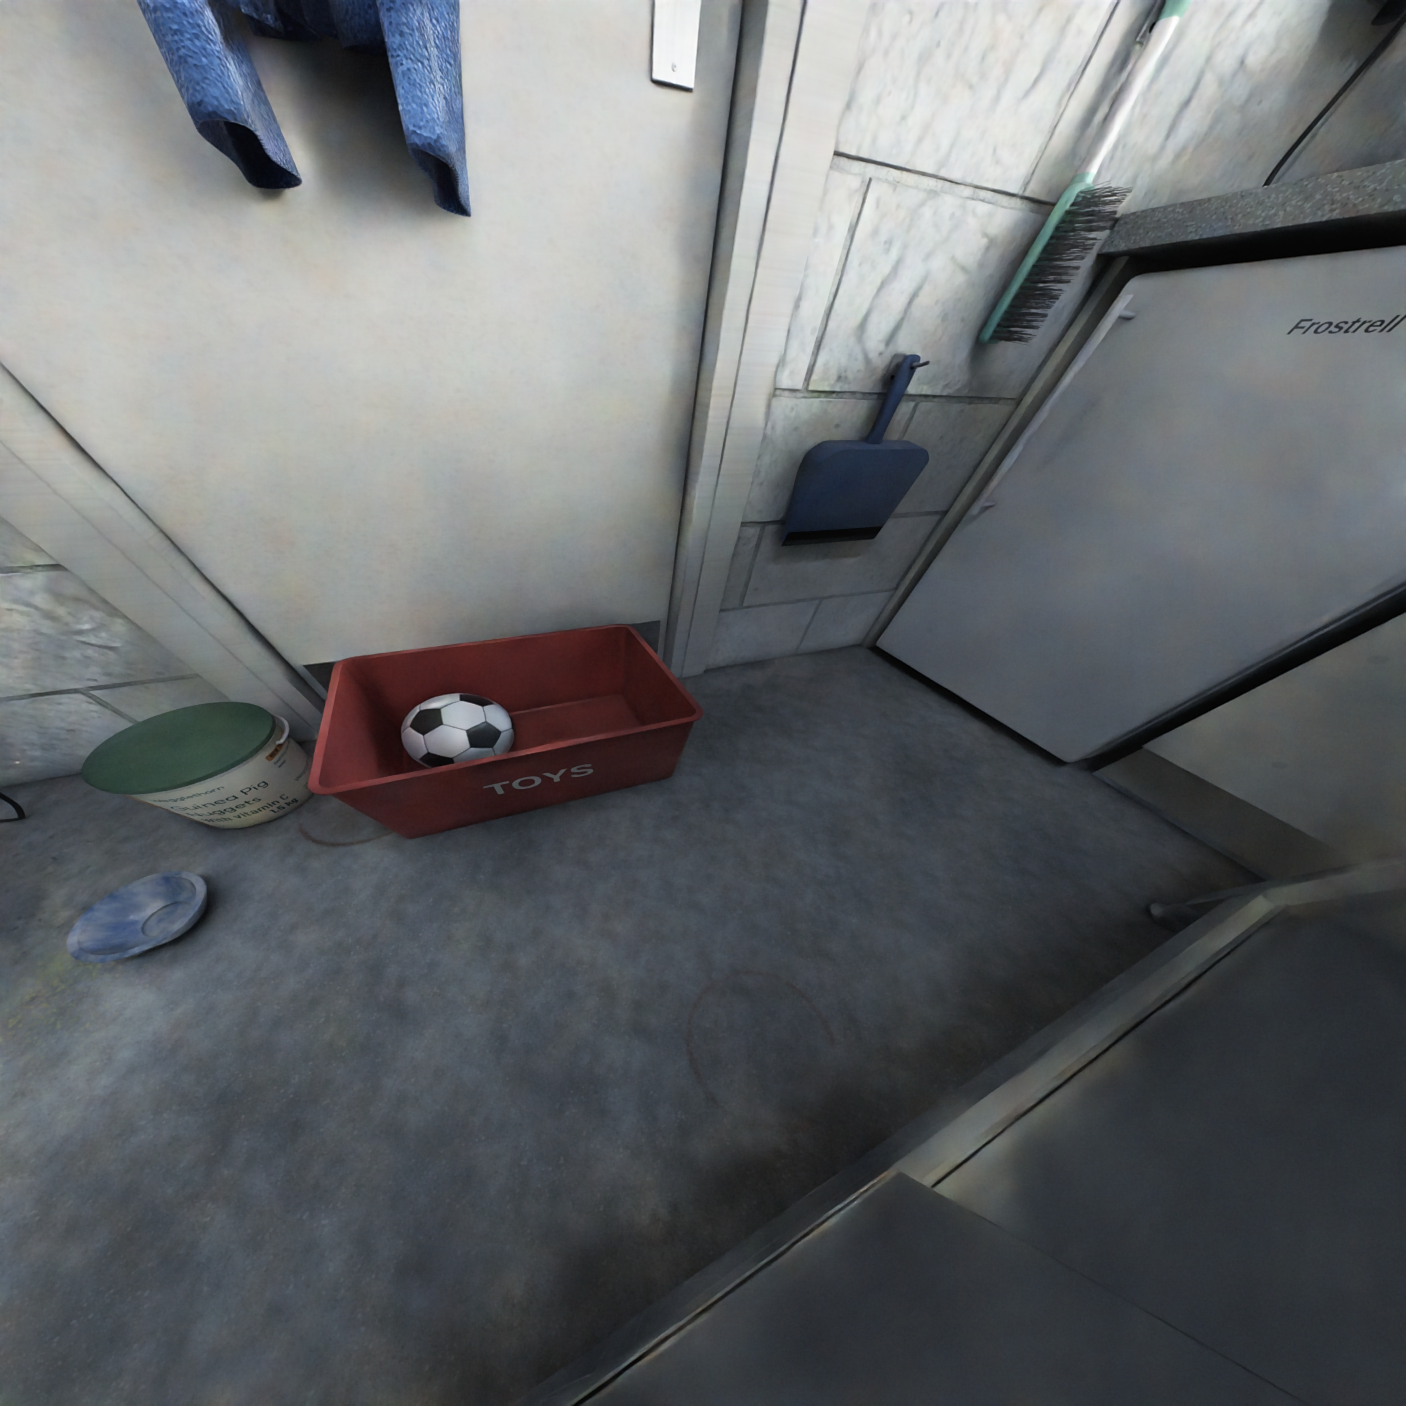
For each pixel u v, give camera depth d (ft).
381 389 1.604
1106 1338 0.545
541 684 2.916
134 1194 1.267
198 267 1.262
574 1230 1.248
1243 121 1.703
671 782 2.614
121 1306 1.119
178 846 2.146
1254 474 1.765
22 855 2.075
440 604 2.408
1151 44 1.403
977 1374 0.569
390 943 1.835
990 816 2.511
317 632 2.310
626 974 1.779
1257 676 2.249
